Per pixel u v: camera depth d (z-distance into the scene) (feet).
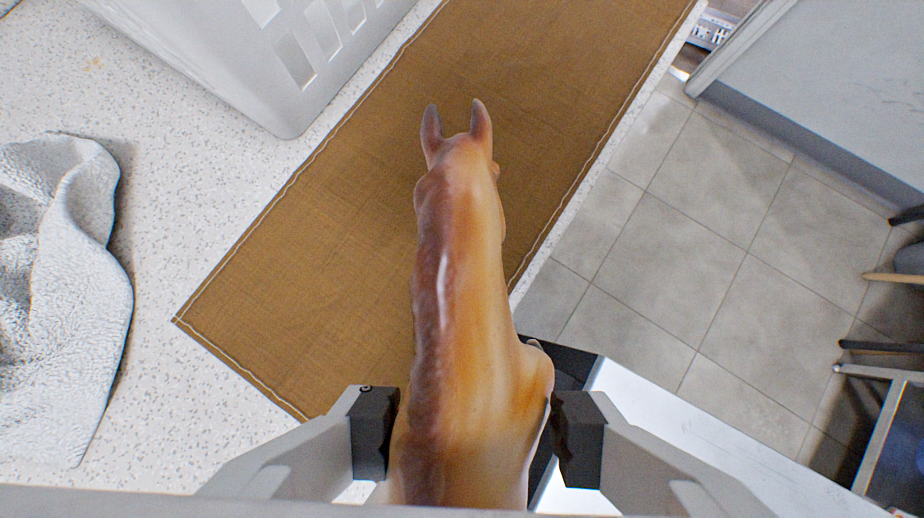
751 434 3.480
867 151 3.679
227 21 0.571
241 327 0.805
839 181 4.076
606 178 4.092
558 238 0.855
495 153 0.899
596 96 0.935
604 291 3.805
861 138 3.608
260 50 0.657
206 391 0.778
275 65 0.707
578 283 3.822
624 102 0.931
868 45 2.958
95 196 0.808
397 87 0.943
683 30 0.986
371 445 0.245
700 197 4.036
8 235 0.816
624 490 0.219
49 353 0.752
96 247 0.766
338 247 0.846
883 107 3.266
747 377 3.599
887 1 2.670
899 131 3.350
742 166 4.121
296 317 0.809
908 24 2.705
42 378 0.696
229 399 0.774
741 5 4.638
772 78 3.636
